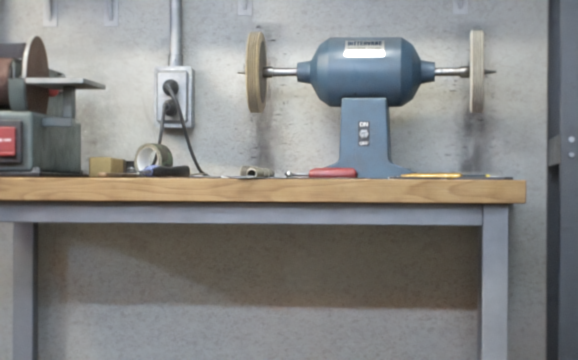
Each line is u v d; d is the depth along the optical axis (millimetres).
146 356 3161
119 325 3167
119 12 3168
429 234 3107
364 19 3120
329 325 3125
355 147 2927
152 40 3162
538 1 3087
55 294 3179
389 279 3114
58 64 3180
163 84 3063
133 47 3165
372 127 2924
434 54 3107
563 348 2625
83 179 2568
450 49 3104
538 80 3087
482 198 2505
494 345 2532
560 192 2630
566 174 2625
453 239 3102
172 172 2630
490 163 3095
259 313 3139
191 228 3153
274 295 3136
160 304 3159
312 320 3129
